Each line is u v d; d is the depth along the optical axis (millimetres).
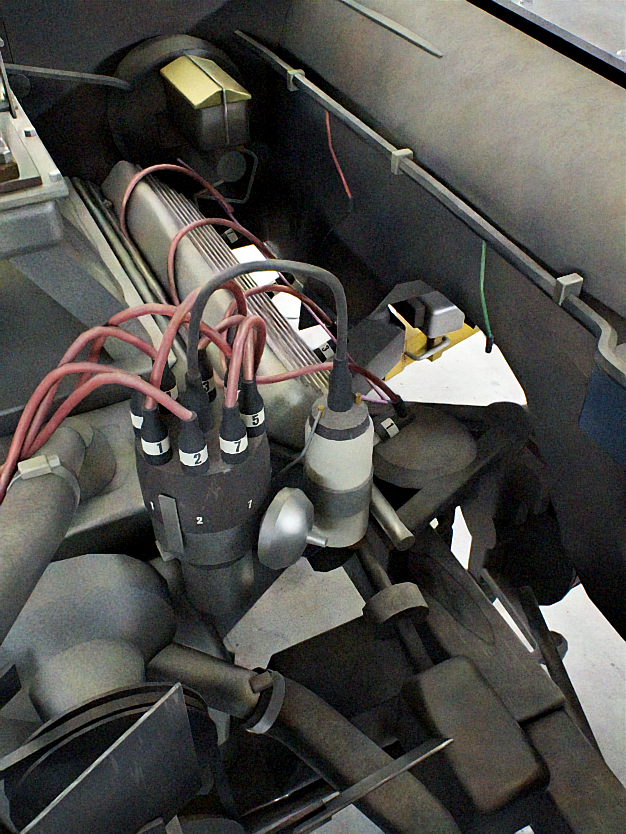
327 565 933
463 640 922
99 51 1155
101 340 570
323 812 527
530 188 809
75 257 739
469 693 814
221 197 1137
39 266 719
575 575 1205
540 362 837
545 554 1220
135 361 809
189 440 539
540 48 901
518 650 912
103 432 771
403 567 989
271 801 978
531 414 891
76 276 740
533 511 1172
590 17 895
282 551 602
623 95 816
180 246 926
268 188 1399
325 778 737
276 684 741
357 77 1095
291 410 745
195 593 681
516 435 1103
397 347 1569
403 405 866
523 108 850
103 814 410
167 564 728
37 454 626
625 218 742
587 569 884
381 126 1034
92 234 990
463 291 934
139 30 1162
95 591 623
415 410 1102
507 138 846
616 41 846
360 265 1154
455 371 2409
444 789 796
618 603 852
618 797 807
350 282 1206
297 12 1213
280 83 1266
